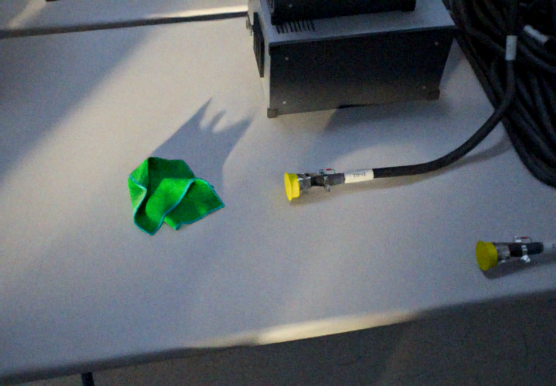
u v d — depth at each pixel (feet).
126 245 3.405
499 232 3.521
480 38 4.145
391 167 3.663
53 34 4.449
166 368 5.515
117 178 3.681
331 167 3.775
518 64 4.240
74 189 3.625
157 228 3.460
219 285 3.273
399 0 3.671
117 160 3.764
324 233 3.486
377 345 5.696
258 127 3.956
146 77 4.205
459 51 4.450
